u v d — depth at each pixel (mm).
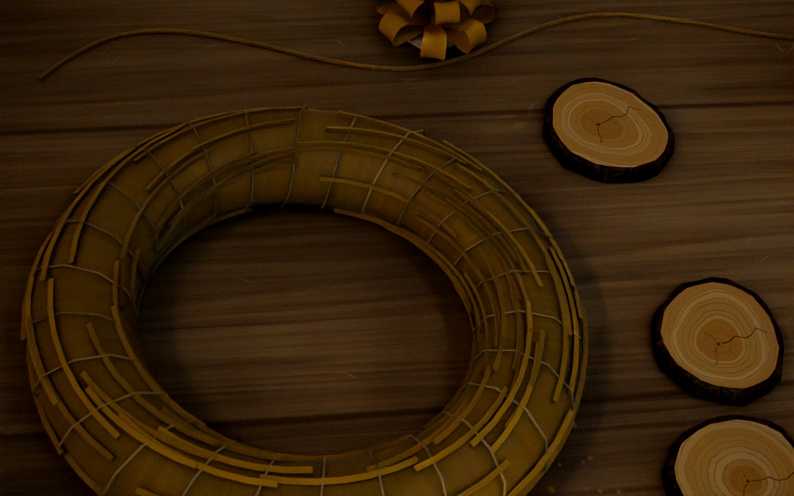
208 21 828
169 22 824
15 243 732
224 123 741
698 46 862
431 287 748
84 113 782
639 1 877
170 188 717
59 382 655
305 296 736
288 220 760
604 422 717
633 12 871
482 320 706
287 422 696
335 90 811
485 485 654
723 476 698
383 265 752
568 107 813
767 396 736
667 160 805
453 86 823
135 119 784
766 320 751
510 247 718
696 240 784
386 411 706
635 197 795
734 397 726
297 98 805
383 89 815
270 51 821
